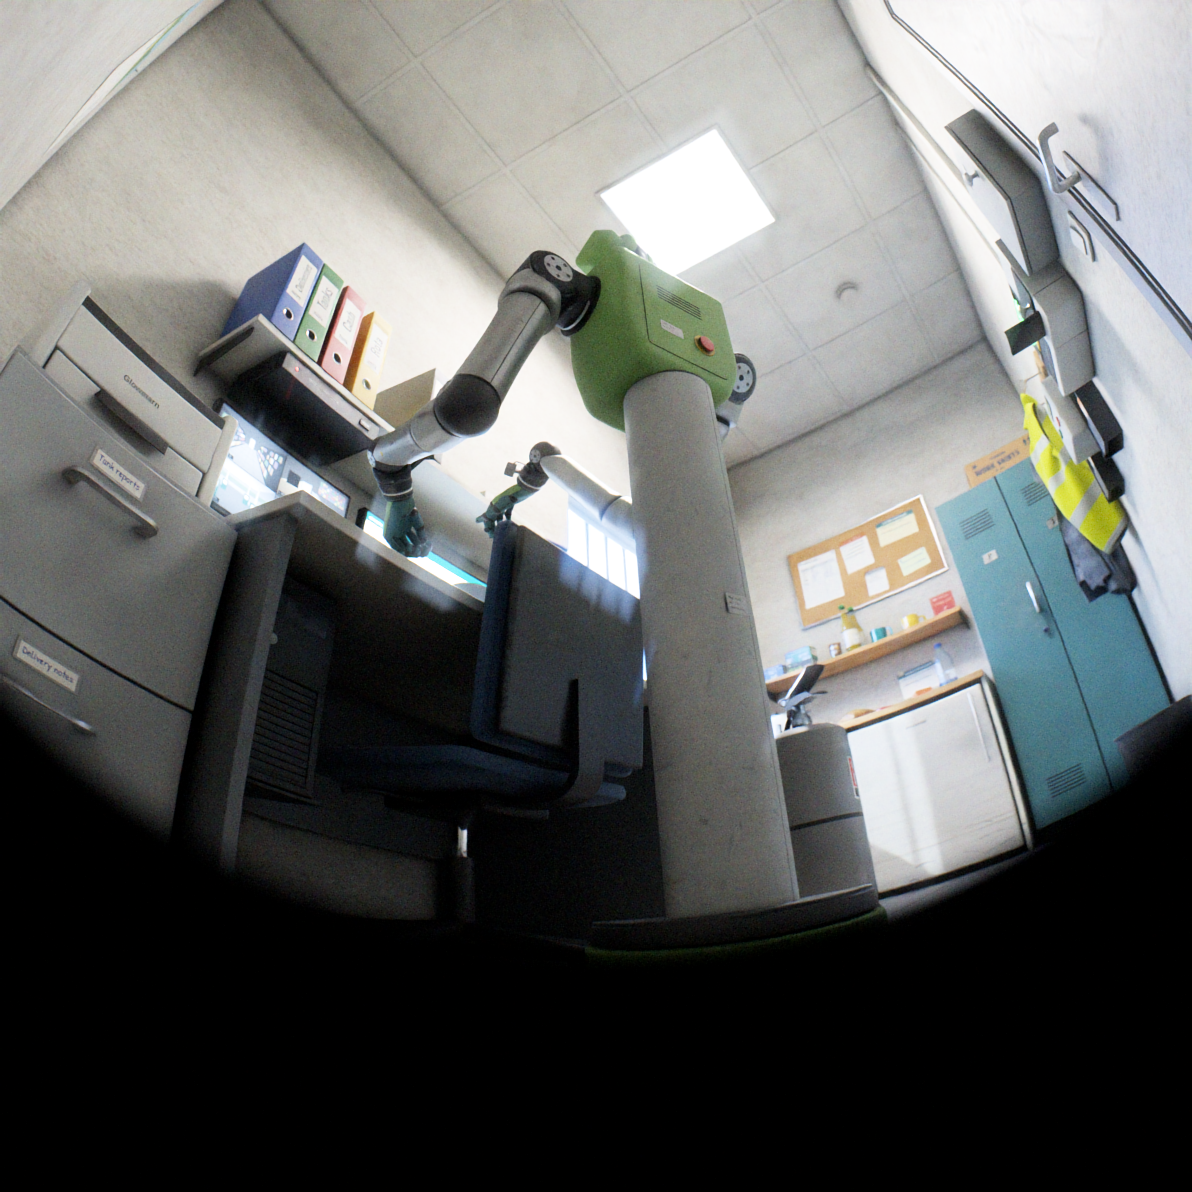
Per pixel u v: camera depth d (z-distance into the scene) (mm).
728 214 3335
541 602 1072
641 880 924
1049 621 2046
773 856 490
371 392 1785
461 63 2942
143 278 1602
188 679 629
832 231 3419
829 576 3278
